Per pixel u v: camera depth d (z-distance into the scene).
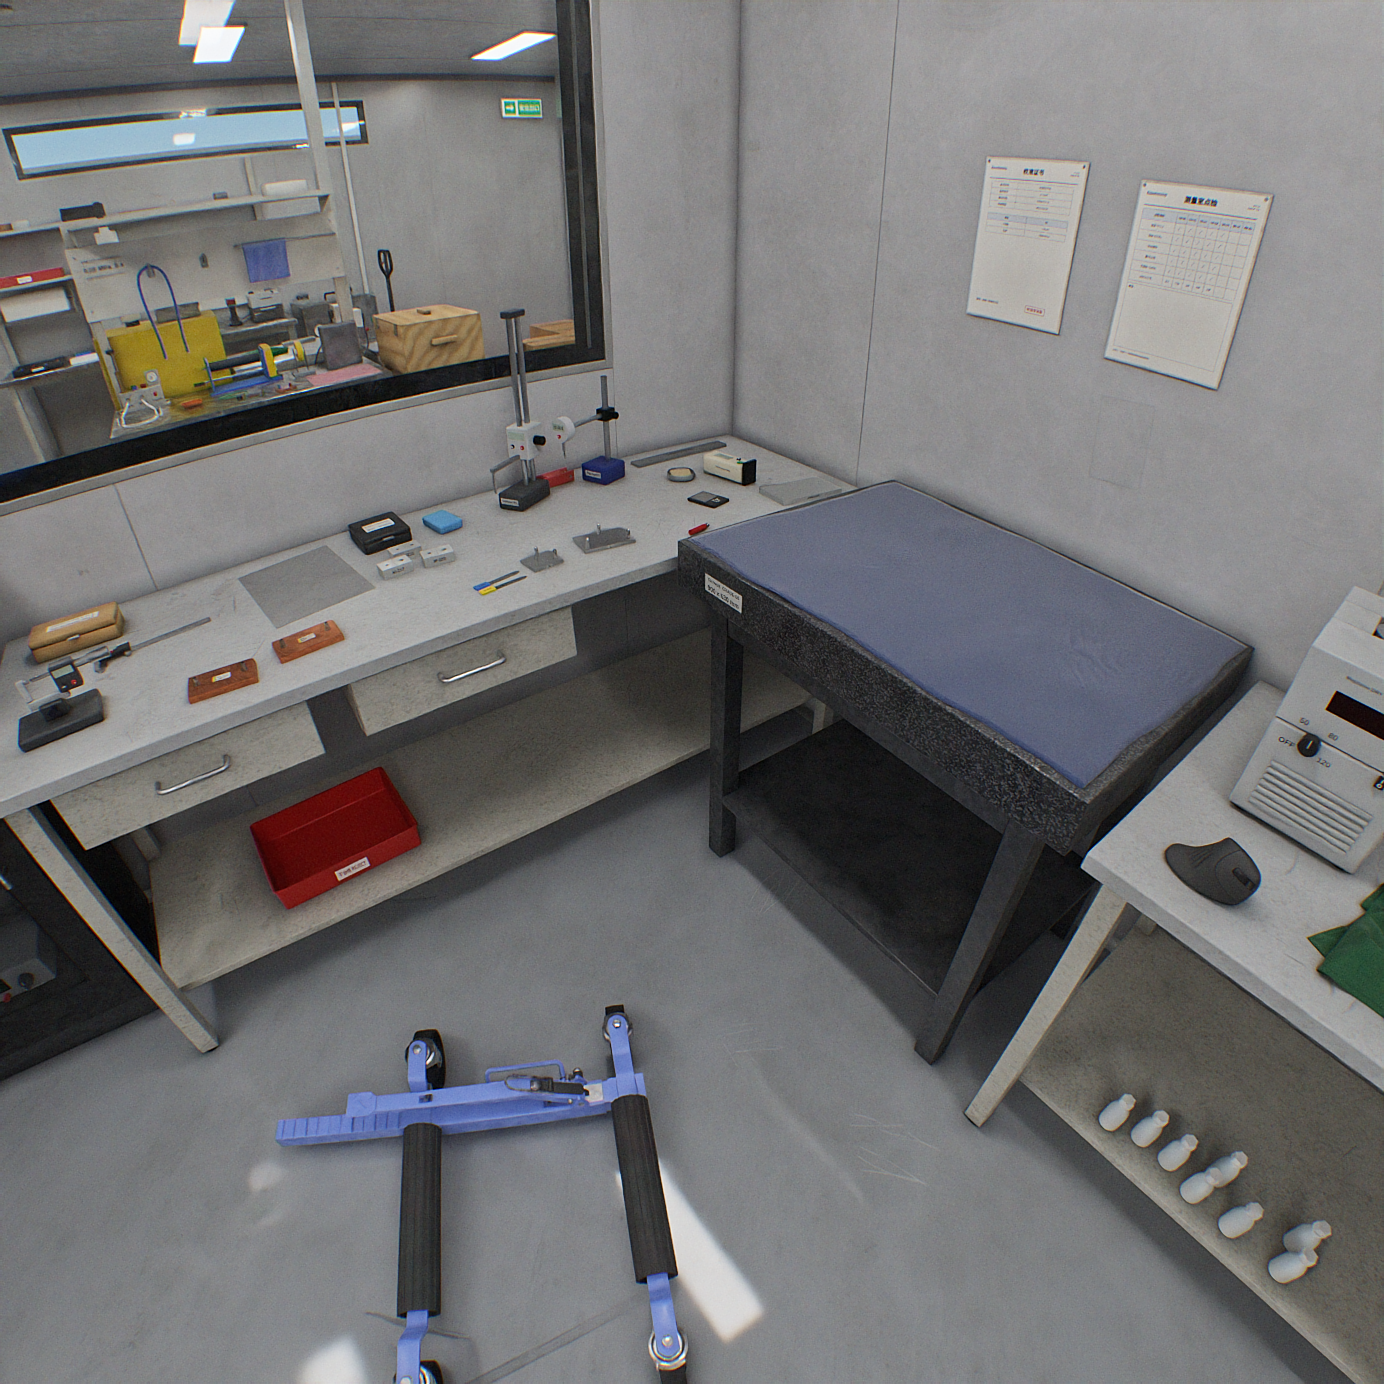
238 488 1.432
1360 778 0.762
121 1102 1.292
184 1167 1.205
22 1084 1.293
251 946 1.444
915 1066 1.439
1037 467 1.411
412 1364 0.890
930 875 1.576
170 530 1.382
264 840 1.675
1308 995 0.686
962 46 1.148
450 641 1.277
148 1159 1.208
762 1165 1.282
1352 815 0.780
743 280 1.880
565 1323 1.054
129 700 1.105
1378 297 0.829
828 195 1.543
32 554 1.229
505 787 1.862
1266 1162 1.072
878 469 1.769
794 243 1.686
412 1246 1.042
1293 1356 0.945
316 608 1.339
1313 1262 0.868
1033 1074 1.246
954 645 1.144
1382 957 0.665
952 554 1.409
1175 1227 1.137
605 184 1.558
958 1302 1.073
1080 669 1.098
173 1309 1.009
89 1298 1.001
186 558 1.430
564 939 1.698
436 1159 1.179
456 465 1.719
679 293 1.828
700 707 2.131
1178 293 1.051
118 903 1.476
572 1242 1.163
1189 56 0.883
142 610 1.351
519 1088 1.244
